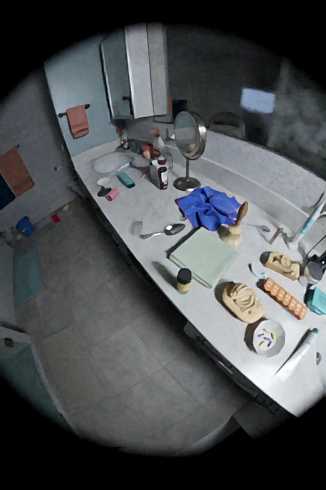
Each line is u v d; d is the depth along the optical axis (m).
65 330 0.981
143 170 0.824
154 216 0.563
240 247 0.458
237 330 0.304
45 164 1.568
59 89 0.519
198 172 0.762
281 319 0.301
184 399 0.674
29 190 1.595
